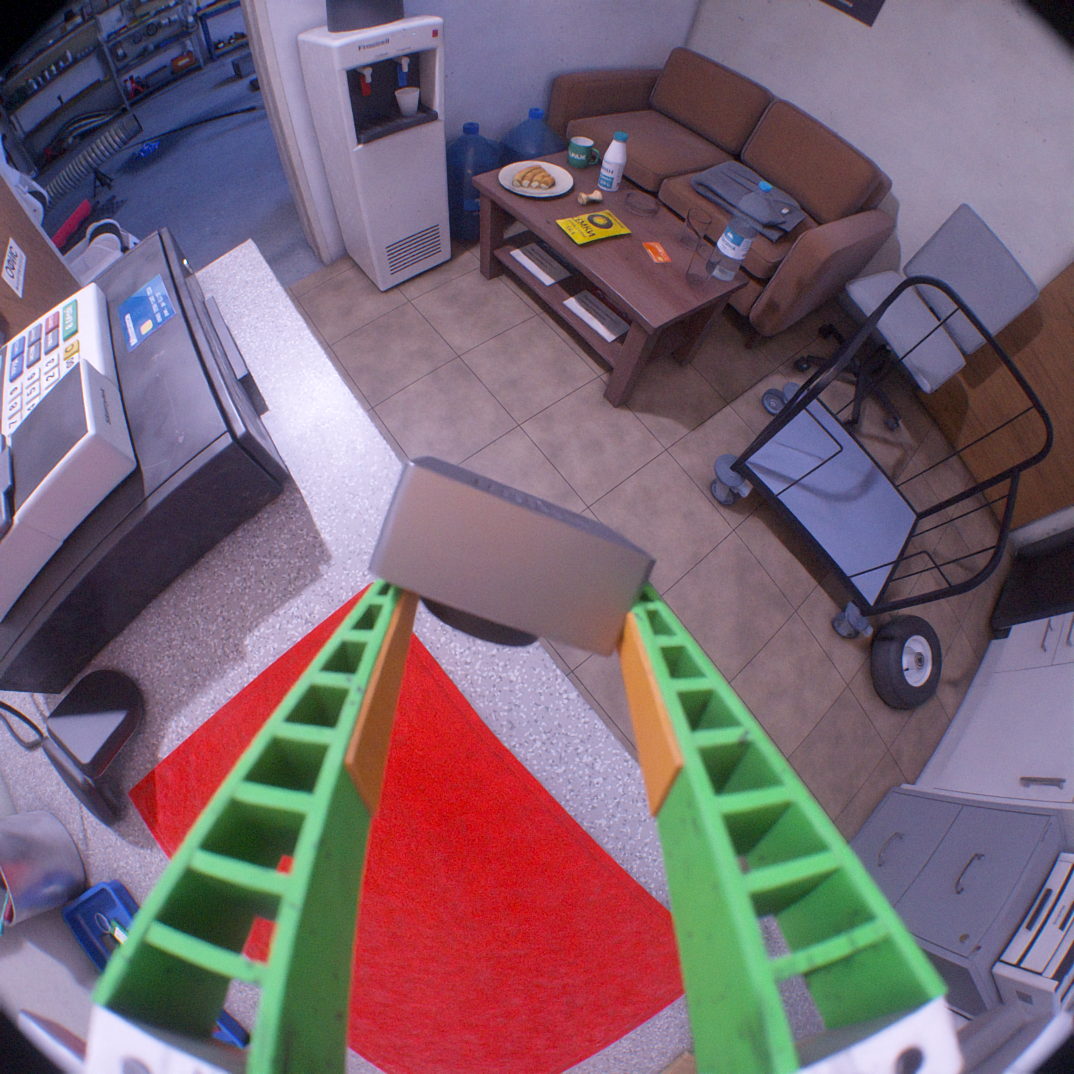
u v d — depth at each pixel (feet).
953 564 4.837
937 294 3.876
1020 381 2.296
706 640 4.206
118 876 0.747
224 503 0.971
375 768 0.218
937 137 2.771
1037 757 2.439
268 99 2.606
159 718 0.929
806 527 3.901
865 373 4.963
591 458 4.580
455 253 5.207
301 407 1.215
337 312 4.788
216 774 0.907
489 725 1.048
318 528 1.129
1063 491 3.827
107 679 0.860
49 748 0.651
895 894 2.617
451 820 0.961
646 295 3.495
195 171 5.630
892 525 4.050
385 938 0.844
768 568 4.477
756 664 4.191
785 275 3.912
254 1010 0.694
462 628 0.311
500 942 0.877
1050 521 4.295
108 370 0.788
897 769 4.007
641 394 4.862
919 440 5.325
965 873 2.086
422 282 5.017
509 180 3.771
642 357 3.980
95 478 0.693
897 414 5.030
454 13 2.660
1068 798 1.758
